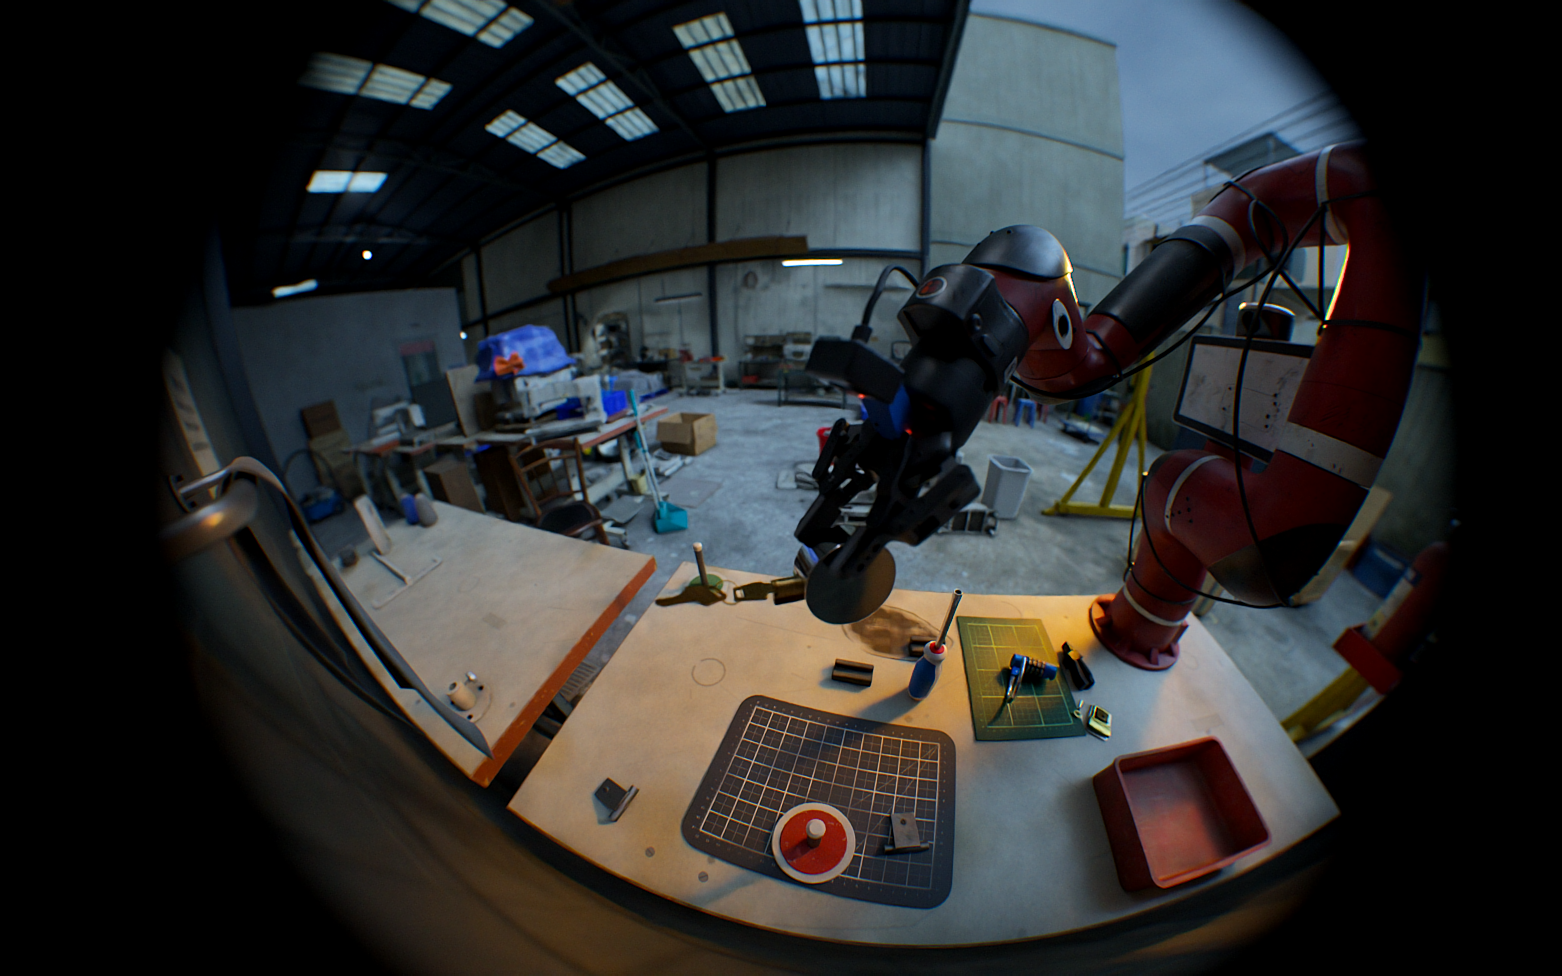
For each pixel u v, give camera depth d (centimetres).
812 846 22.6
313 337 163.7
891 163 528.1
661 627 52.3
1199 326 20.2
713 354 776.2
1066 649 43.4
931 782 29.4
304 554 60.6
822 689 43.0
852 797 28.6
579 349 835.8
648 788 28.0
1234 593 19.8
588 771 28.2
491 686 35.1
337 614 34.6
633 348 816.0
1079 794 23.8
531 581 58.8
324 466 192.7
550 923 7.4
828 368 17.3
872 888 19.2
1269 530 15.8
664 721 36.7
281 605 5.2
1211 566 23.0
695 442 345.4
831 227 617.1
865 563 20.8
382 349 268.8
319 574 42.1
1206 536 23.7
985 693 39.9
